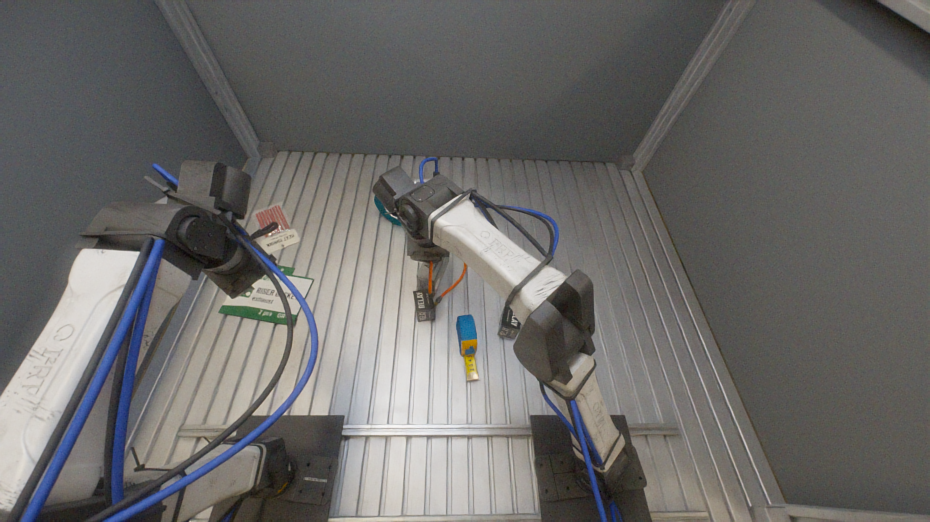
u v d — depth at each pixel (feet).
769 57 2.264
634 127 3.366
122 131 2.123
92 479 0.800
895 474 1.598
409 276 2.821
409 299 2.706
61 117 1.784
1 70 1.540
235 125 3.184
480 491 2.036
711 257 2.719
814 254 1.966
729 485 2.120
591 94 3.069
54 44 1.746
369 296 2.746
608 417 1.570
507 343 2.549
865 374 1.719
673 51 2.762
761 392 2.273
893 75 1.634
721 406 2.379
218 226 1.142
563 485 1.974
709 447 2.232
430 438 2.211
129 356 0.816
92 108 1.940
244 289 1.606
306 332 2.515
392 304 2.675
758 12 2.351
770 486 2.129
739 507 2.060
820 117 1.949
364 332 2.579
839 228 1.844
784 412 2.119
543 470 2.010
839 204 1.846
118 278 0.886
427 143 3.507
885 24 1.668
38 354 0.790
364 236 3.027
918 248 1.536
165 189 1.152
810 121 2.002
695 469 2.171
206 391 2.260
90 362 0.734
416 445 2.151
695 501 2.065
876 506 1.665
